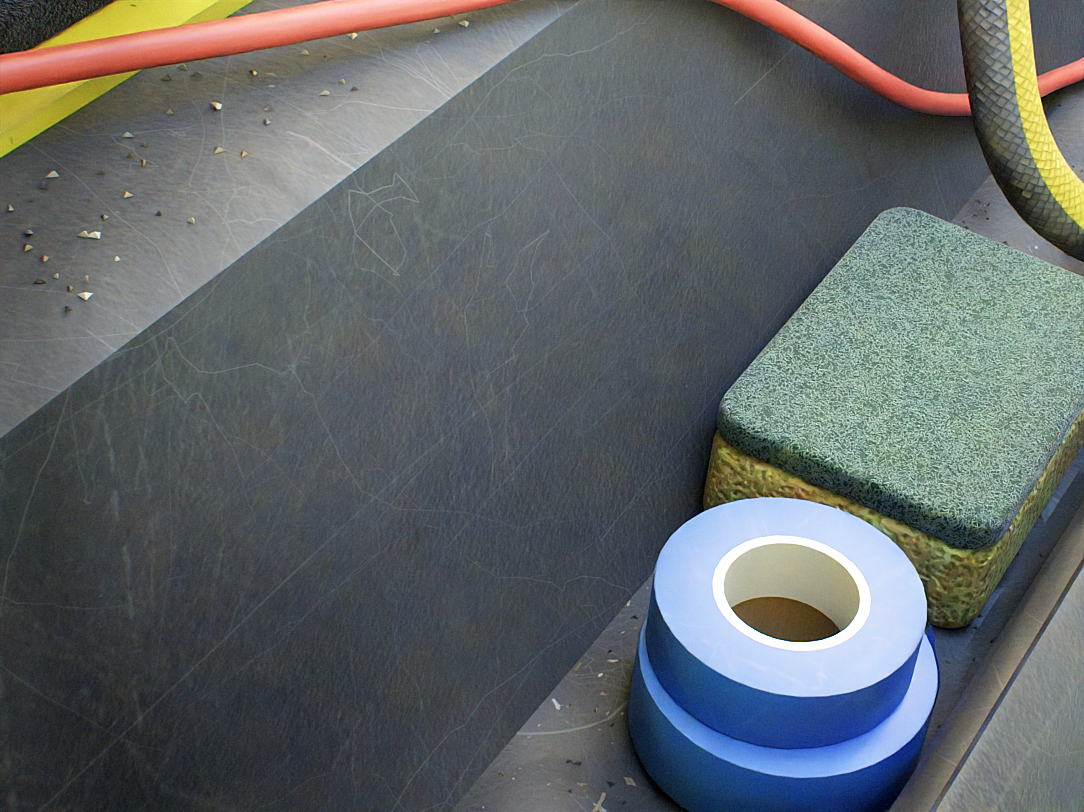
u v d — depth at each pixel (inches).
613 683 16.96
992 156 20.56
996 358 18.85
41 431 11.42
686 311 18.00
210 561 12.90
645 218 16.90
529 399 15.95
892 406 18.13
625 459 17.62
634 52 16.15
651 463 18.08
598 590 17.51
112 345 11.81
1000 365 18.79
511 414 15.77
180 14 13.85
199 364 12.44
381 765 15.29
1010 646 15.97
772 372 18.20
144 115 13.24
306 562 13.84
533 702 16.78
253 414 12.95
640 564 17.99
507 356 15.50
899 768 16.21
